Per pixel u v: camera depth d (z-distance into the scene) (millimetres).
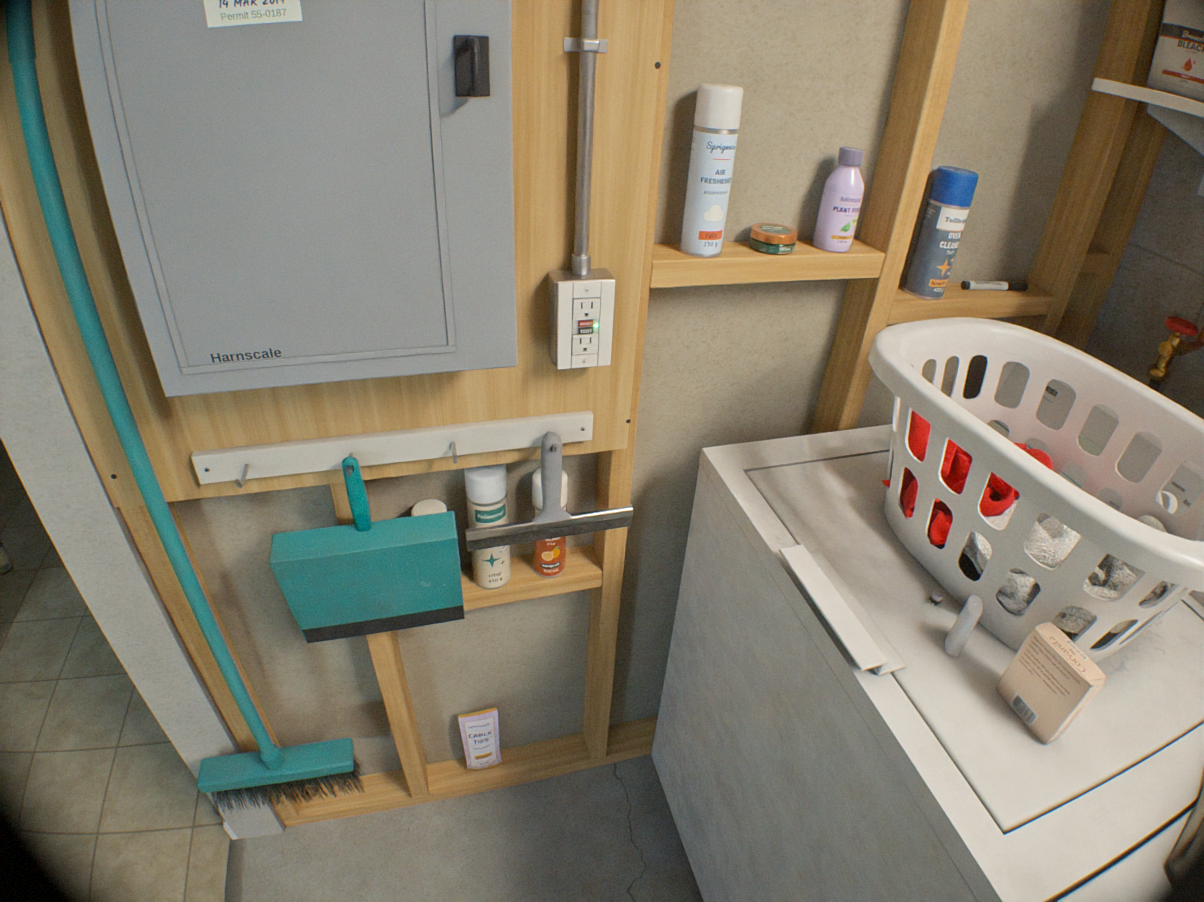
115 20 435
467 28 518
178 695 974
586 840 1313
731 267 864
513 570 1101
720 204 818
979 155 963
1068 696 551
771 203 910
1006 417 889
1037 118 955
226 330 591
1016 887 466
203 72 477
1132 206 1015
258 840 1241
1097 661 657
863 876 652
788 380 1095
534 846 1294
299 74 500
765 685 855
